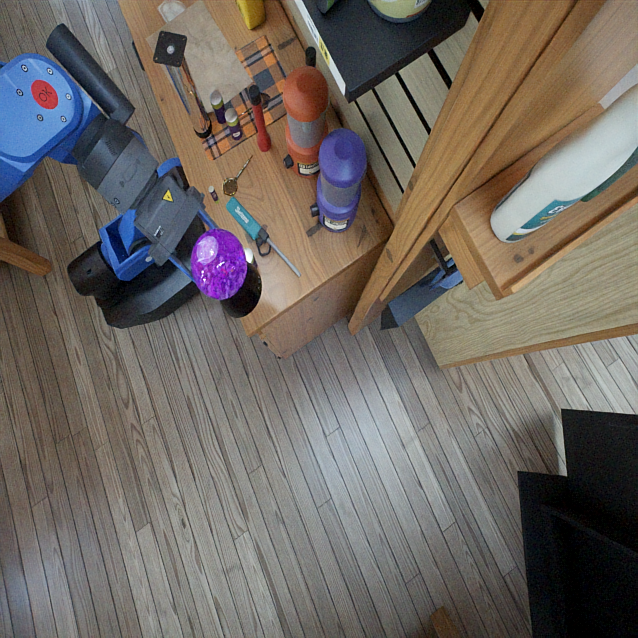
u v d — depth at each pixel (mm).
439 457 1436
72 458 1471
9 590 1384
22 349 1568
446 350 1361
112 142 406
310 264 771
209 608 1350
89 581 1380
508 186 449
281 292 760
